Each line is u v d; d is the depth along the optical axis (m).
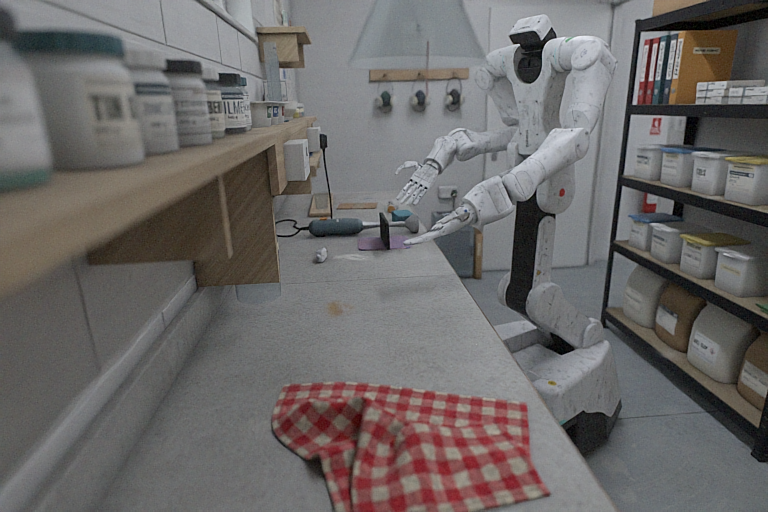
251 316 1.075
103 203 0.265
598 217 3.944
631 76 2.518
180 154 0.516
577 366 1.814
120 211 0.284
